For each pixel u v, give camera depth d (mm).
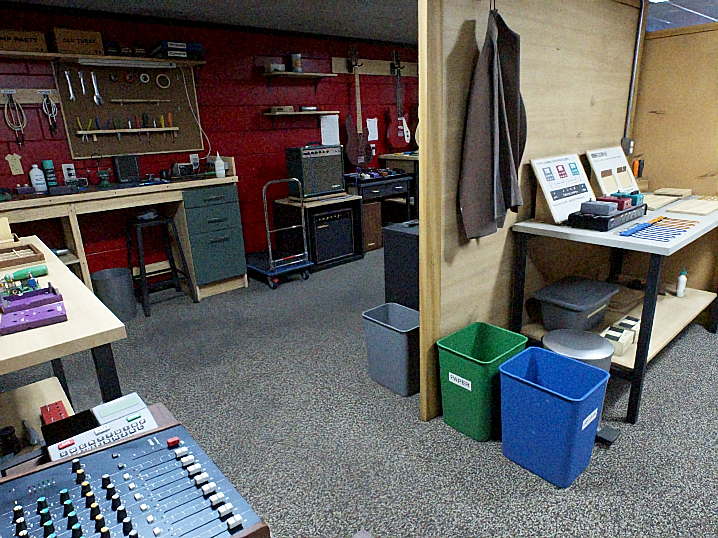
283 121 4239
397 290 2397
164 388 2375
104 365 1018
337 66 4479
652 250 1733
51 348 926
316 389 2311
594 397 1586
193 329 3055
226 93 3843
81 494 688
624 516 1518
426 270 1821
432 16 1570
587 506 1562
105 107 3271
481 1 1727
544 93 2138
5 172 3000
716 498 1573
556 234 2002
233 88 3873
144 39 3370
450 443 1890
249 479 1741
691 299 2602
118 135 3308
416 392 2252
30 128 3039
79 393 2360
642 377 1895
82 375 2534
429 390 1997
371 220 4635
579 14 2200
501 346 2033
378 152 4921
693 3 3653
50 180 3101
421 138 1688
